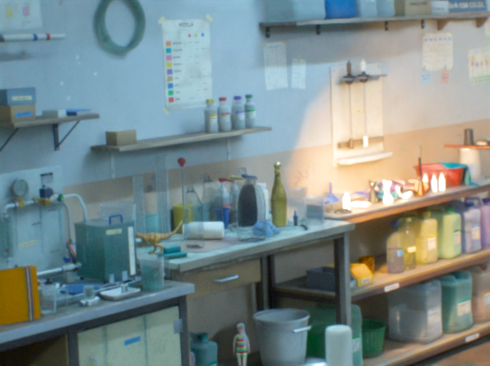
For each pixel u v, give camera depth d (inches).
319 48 250.22
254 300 240.67
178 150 223.34
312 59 248.85
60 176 194.02
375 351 247.40
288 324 223.32
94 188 209.60
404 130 273.05
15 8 195.40
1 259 186.81
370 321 253.61
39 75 199.78
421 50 275.84
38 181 190.96
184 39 222.63
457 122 288.00
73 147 205.77
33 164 200.00
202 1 225.42
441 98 282.66
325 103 252.67
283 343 224.05
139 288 187.95
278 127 242.65
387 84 267.50
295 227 222.03
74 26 204.35
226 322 235.29
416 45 274.35
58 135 203.13
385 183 242.31
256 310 241.27
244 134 235.71
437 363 255.25
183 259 196.68
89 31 206.72
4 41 188.25
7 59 195.06
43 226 192.20
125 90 213.29
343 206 236.98
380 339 247.70
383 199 242.86
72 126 205.34
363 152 261.83
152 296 183.42
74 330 174.44
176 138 215.57
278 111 242.36
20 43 196.68
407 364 247.52
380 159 267.33
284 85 242.94
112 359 180.01
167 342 187.86
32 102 191.48
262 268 238.82
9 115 188.82
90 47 207.09
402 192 245.97
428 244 255.14
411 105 274.38
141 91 215.98
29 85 198.46
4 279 167.62
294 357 225.21
